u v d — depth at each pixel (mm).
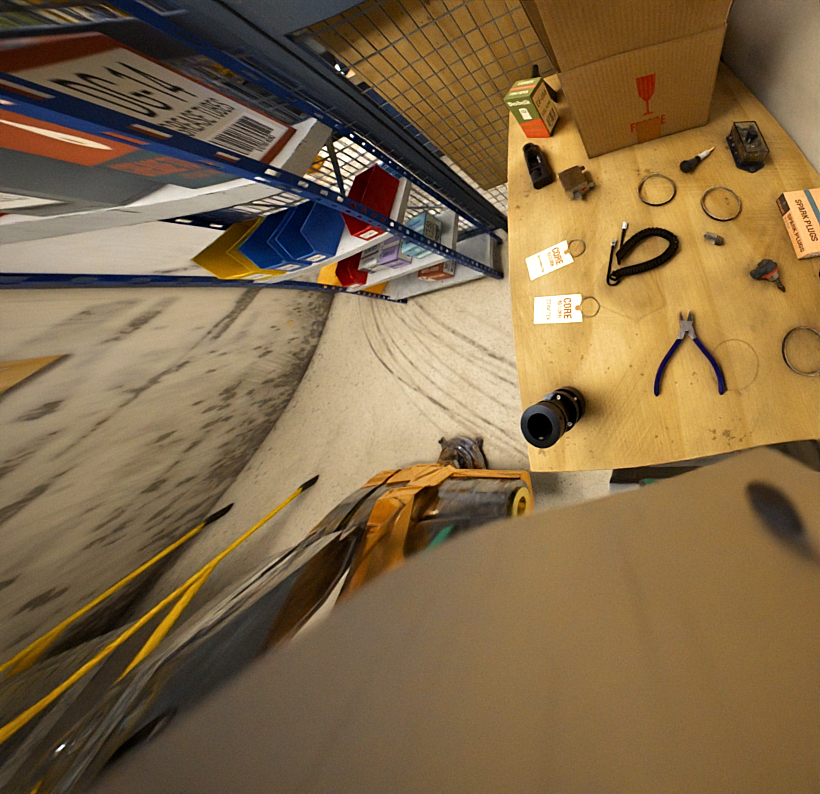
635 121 400
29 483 1210
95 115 385
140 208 523
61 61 420
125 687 676
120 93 433
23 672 1096
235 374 1457
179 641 691
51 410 1230
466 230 1604
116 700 672
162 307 1370
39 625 1232
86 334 1277
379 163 1885
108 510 1275
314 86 543
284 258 798
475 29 514
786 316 284
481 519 659
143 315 1342
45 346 1241
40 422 1221
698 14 240
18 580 1208
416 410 1286
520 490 731
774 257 316
